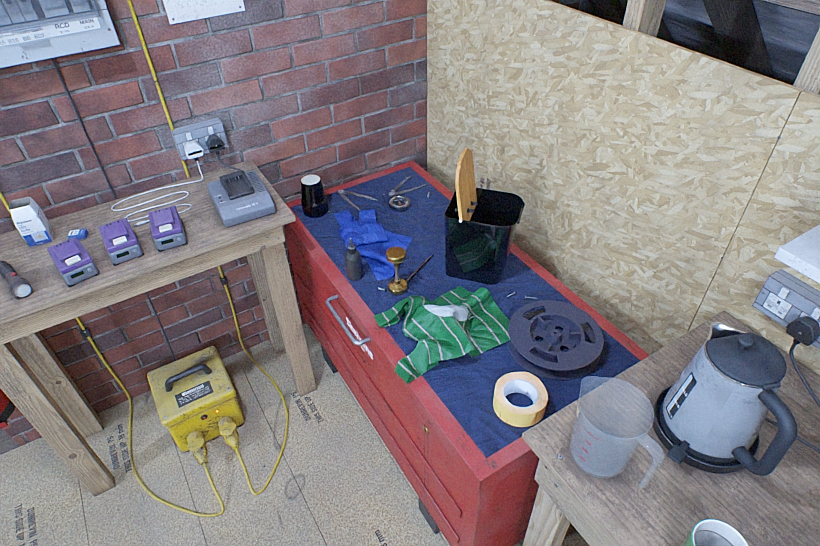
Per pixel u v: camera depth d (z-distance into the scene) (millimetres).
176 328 2066
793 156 1019
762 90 1024
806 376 1117
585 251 1615
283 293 1773
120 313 1905
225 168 1783
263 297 2083
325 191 2011
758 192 1102
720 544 836
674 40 2057
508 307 1545
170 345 2028
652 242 1384
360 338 1635
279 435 2004
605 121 1373
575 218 1601
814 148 984
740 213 1151
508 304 1554
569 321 1453
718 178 1165
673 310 1406
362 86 1899
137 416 2080
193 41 1538
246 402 2115
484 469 1185
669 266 1365
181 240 1473
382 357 1464
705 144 1163
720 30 1539
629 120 1309
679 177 1247
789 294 1079
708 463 959
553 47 1433
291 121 1834
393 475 1878
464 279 1633
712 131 1139
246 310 2203
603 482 960
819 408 1060
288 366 2242
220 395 1877
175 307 2015
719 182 1167
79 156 1555
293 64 1731
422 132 2156
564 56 1411
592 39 1316
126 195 1683
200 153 1659
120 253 1416
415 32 1891
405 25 1855
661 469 975
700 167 1192
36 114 1438
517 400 1313
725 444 932
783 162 1039
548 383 1348
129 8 1413
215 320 2143
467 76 1803
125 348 1996
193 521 1776
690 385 937
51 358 1759
